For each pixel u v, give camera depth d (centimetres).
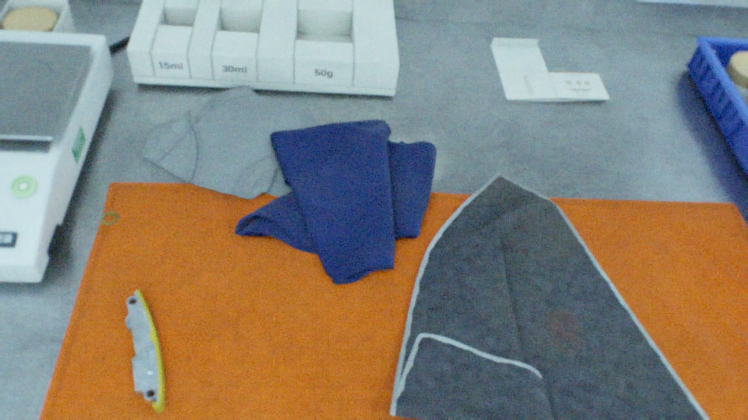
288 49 74.3
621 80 84.6
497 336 56.0
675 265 65.2
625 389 55.4
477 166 72.0
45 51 66.2
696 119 80.7
